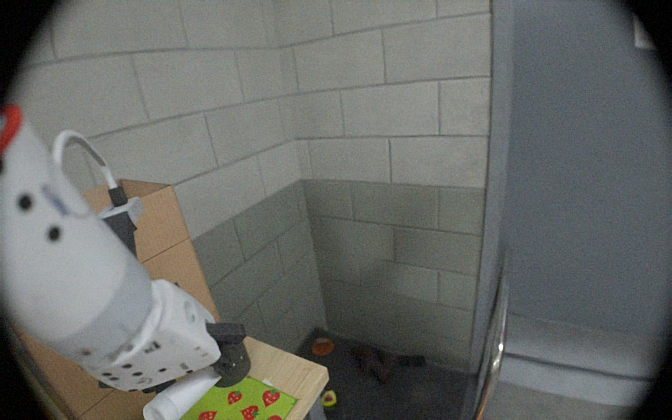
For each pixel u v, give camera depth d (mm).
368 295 1686
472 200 1203
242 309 1293
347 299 1779
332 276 1758
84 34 675
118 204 276
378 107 1227
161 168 924
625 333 1250
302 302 1691
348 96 1267
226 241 1183
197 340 244
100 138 757
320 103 1340
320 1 1151
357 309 1774
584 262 1234
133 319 183
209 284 1130
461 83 1049
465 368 1576
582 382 1372
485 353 1052
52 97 639
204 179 1068
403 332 1678
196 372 334
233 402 599
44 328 138
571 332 1382
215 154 1098
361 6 1091
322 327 1916
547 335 1450
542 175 1187
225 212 1165
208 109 1050
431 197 1279
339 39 1183
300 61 1300
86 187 740
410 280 1508
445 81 1071
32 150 116
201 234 1080
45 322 135
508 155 1220
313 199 1587
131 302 180
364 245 1553
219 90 1080
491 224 1193
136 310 185
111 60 750
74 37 655
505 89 981
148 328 206
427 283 1468
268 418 562
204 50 1002
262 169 1317
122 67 779
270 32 1263
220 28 1044
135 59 807
